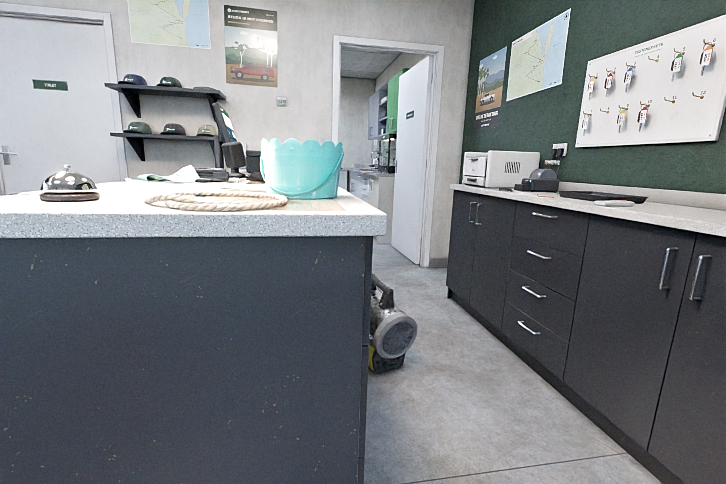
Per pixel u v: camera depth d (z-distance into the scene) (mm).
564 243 1585
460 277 2592
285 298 615
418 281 3255
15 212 499
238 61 3004
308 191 775
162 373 604
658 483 1218
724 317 995
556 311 1637
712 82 1390
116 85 2646
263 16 2968
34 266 534
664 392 1159
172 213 536
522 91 2574
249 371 631
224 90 3033
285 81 3104
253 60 3023
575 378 1529
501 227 2070
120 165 3000
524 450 1342
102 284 557
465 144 3445
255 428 657
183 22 2874
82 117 2929
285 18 3002
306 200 758
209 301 592
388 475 1216
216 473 662
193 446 642
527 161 2295
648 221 1176
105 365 584
